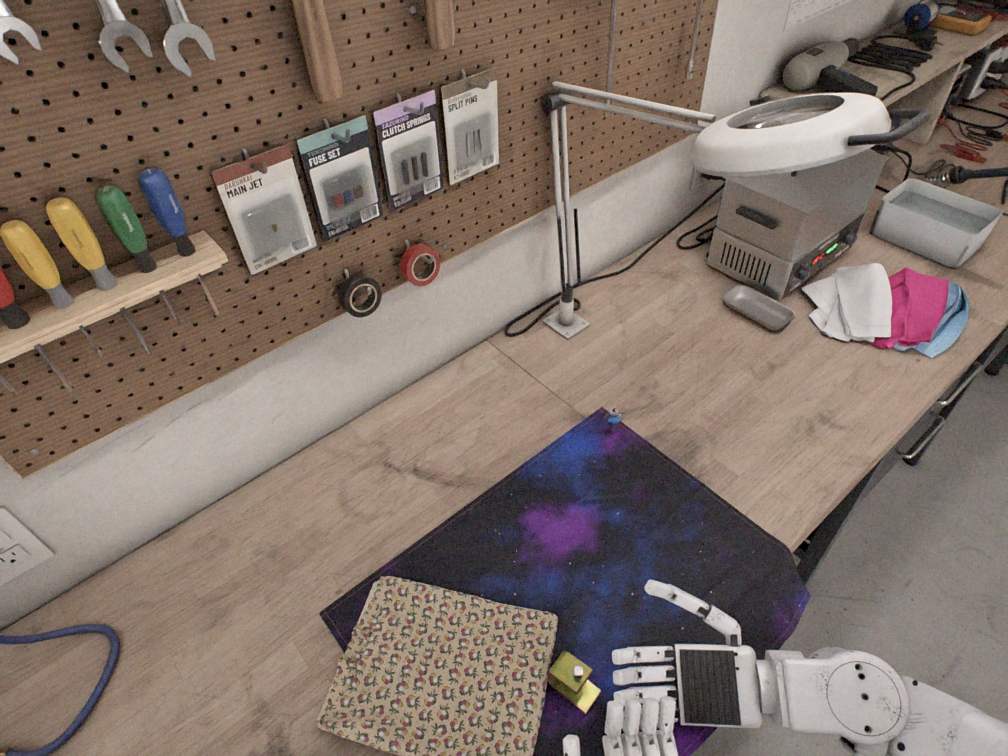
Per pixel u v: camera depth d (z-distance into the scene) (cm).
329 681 79.2
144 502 90.5
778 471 97.6
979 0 169.8
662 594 69.6
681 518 92.6
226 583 88.9
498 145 95.1
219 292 78.3
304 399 99.9
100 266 64.0
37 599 87.4
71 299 64.2
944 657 163.0
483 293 114.4
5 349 60.4
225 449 94.9
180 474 92.0
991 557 181.0
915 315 115.9
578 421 106.3
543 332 121.9
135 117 62.7
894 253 133.9
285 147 72.6
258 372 91.4
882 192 150.4
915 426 162.5
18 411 70.3
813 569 166.5
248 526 95.2
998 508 191.7
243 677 80.0
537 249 117.7
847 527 189.6
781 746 150.9
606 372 113.8
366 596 86.5
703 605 71.2
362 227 87.0
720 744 151.7
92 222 65.1
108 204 61.3
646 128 115.9
